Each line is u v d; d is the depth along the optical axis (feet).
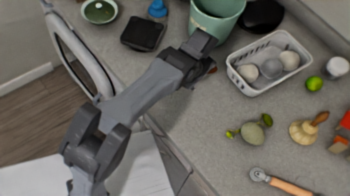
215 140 3.437
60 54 5.670
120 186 3.205
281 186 3.230
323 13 3.934
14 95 6.660
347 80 3.876
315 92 3.773
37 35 5.948
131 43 3.657
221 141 3.437
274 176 3.330
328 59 3.978
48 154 6.229
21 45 5.910
